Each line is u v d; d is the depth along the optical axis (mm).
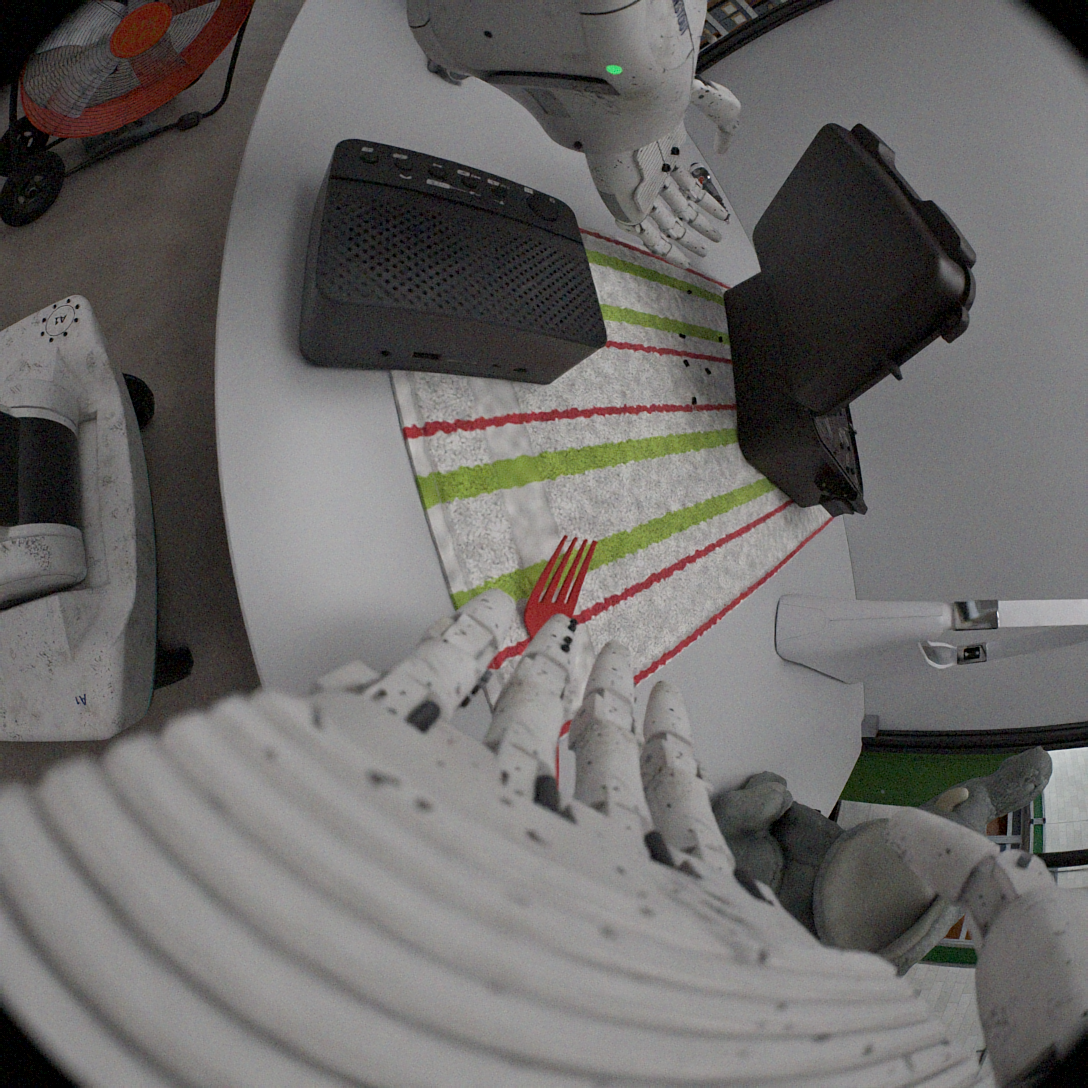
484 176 166
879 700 562
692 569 290
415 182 142
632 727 98
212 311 648
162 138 469
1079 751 4209
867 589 566
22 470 180
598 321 196
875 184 162
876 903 151
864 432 528
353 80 169
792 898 192
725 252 476
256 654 132
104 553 329
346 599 157
